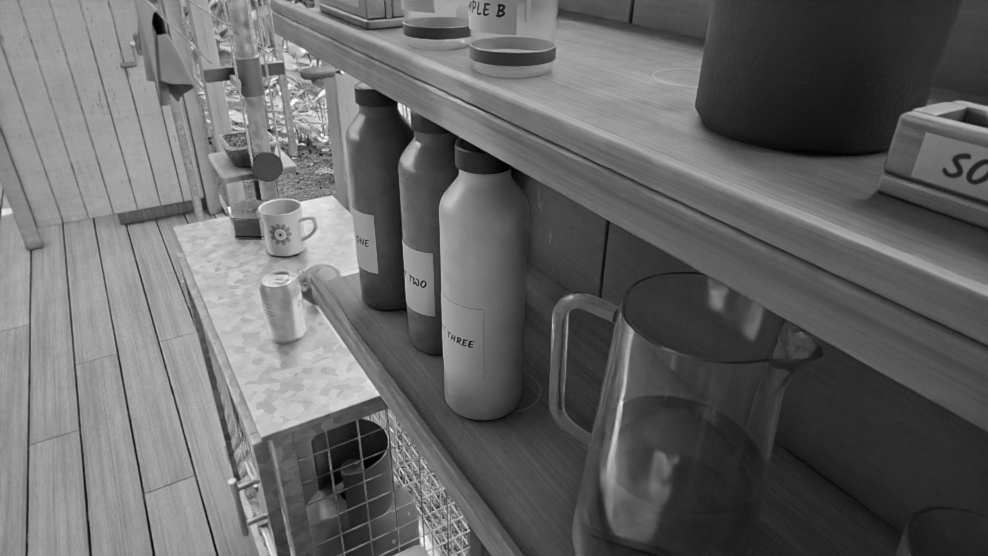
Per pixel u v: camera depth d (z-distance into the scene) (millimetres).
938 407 438
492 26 383
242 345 1117
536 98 358
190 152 3490
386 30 545
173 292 2939
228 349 1107
